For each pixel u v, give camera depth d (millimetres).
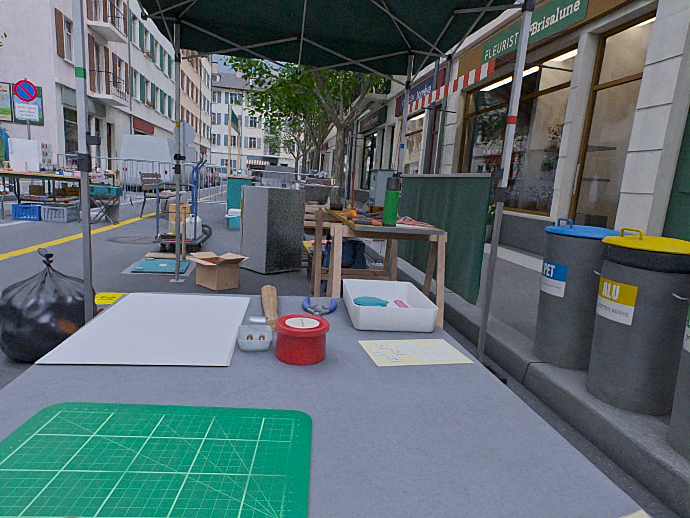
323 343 629
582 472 424
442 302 2656
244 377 564
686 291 1753
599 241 2138
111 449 401
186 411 471
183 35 3651
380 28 3743
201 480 369
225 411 477
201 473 378
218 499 349
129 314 759
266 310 790
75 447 401
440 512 357
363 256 3984
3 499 337
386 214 2429
